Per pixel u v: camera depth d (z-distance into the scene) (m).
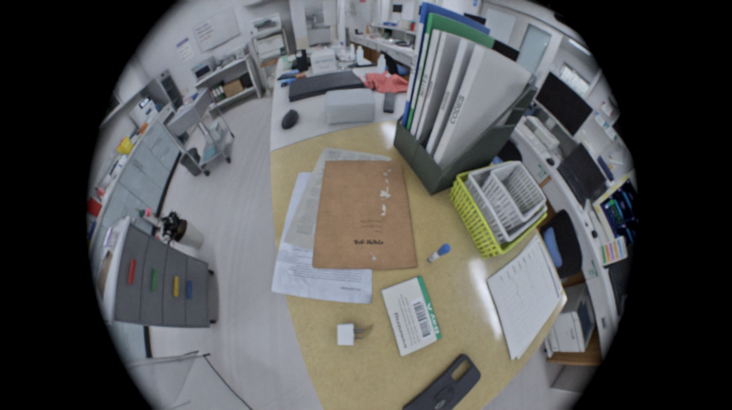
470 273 0.315
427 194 0.405
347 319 0.278
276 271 0.313
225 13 1.109
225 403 0.480
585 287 0.577
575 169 0.626
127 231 0.336
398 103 0.631
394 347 0.254
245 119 2.230
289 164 0.448
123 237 0.299
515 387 0.658
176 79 1.451
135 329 0.497
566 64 1.445
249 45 1.880
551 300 0.256
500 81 0.187
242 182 1.573
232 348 0.856
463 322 0.269
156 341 0.664
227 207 1.426
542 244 0.339
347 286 0.306
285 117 0.525
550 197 0.728
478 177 0.358
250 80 2.287
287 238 0.346
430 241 0.349
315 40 2.675
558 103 0.577
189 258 0.829
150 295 0.410
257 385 0.751
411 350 0.246
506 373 0.200
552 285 0.275
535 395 0.545
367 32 2.333
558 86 0.508
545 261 0.310
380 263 0.323
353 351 0.251
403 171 0.438
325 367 0.235
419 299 0.290
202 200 1.470
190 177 1.659
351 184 0.408
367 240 0.343
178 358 0.480
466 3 1.643
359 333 0.267
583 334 0.427
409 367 0.235
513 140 0.906
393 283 0.310
